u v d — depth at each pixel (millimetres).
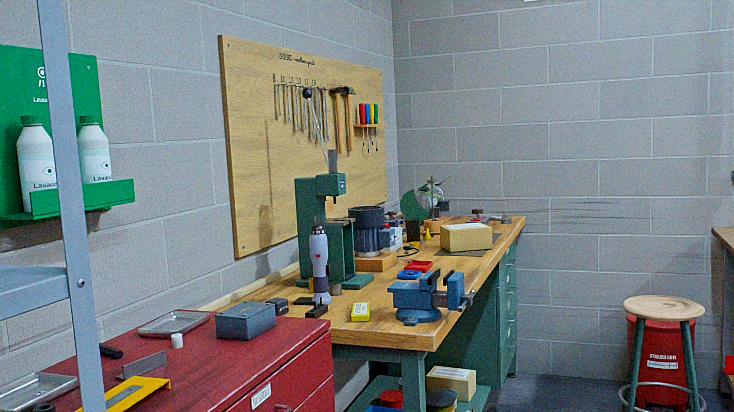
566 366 3440
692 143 3072
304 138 2435
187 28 1773
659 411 2896
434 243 2722
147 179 1617
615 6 3108
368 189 3108
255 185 2090
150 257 1628
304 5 2475
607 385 3299
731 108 2993
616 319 3313
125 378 1201
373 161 3177
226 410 1111
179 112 1740
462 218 3404
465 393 2777
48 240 1326
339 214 2763
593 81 3191
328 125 2650
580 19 3172
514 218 3316
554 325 3432
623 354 3326
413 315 1635
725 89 2991
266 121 2158
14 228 1248
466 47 3391
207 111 1864
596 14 3143
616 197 3230
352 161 2907
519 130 3354
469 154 3466
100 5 1463
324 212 2102
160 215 1665
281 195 2260
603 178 3239
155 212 1646
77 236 739
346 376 2888
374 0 3242
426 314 1636
